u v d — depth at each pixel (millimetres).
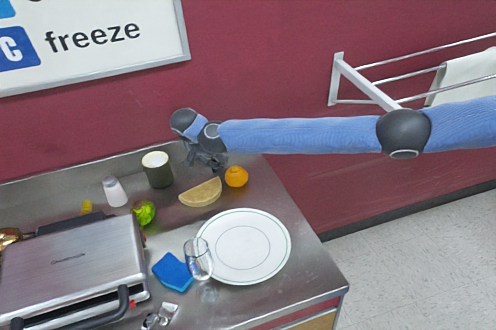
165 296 977
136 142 1252
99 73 1037
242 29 1105
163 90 1154
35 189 1221
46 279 896
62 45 966
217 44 1111
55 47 964
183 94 1187
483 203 2253
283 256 1018
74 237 978
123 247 946
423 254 2032
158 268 1006
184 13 1020
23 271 916
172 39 1045
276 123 921
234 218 1128
